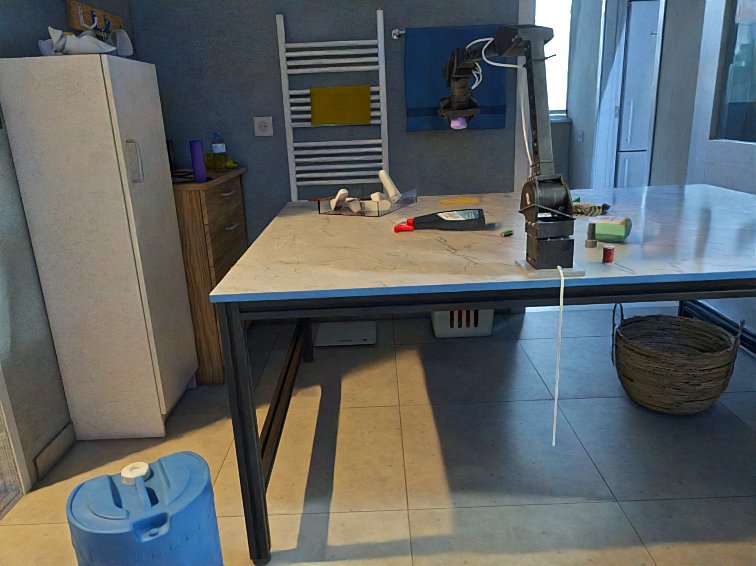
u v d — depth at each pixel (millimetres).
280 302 1258
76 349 1971
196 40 2745
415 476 1791
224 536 1571
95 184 1809
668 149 3630
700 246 1465
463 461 1857
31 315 1852
